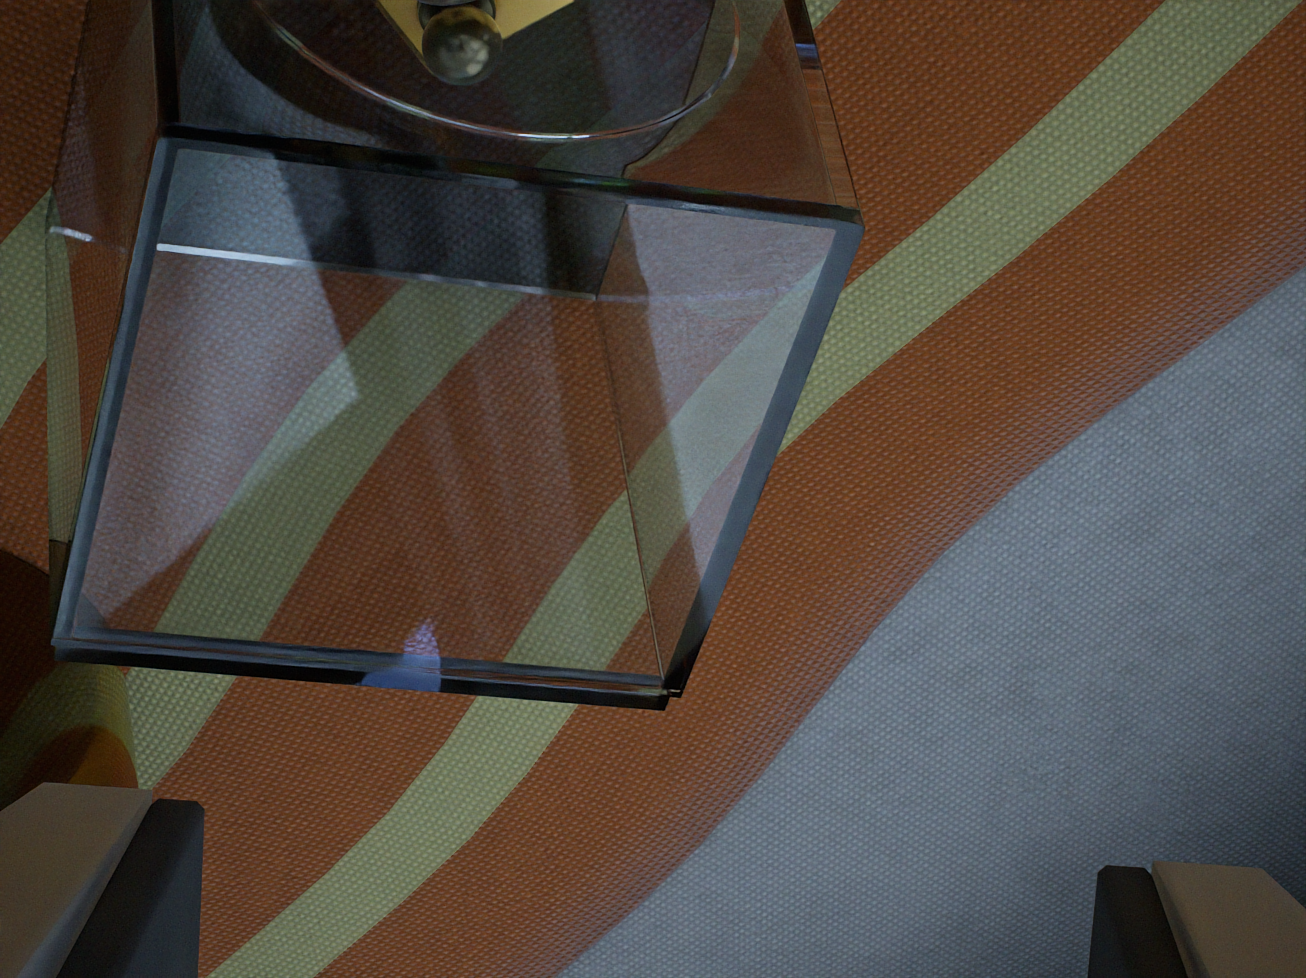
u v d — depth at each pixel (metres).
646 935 0.587
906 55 0.460
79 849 0.120
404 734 0.541
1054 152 0.475
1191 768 0.574
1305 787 0.581
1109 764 0.571
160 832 0.126
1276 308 0.504
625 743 0.548
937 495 0.518
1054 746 0.566
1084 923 0.600
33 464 0.491
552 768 0.550
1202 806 0.581
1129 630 0.548
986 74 0.464
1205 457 0.523
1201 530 0.534
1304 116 0.475
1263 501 0.532
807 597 0.530
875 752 0.561
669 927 0.586
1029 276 0.490
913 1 0.454
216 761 0.540
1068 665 0.552
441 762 0.546
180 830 0.126
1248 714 0.566
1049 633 0.546
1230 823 0.586
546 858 0.565
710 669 0.539
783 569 0.525
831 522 0.519
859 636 0.538
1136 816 0.581
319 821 0.552
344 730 0.538
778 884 0.581
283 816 0.551
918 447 0.510
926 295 0.490
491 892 0.570
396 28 0.328
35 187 0.457
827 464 0.511
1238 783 0.578
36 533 0.501
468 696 0.536
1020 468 0.516
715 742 0.551
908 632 0.542
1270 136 0.477
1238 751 0.573
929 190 0.477
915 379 0.501
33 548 0.503
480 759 0.547
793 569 0.525
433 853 0.561
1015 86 0.466
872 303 0.490
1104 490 0.525
